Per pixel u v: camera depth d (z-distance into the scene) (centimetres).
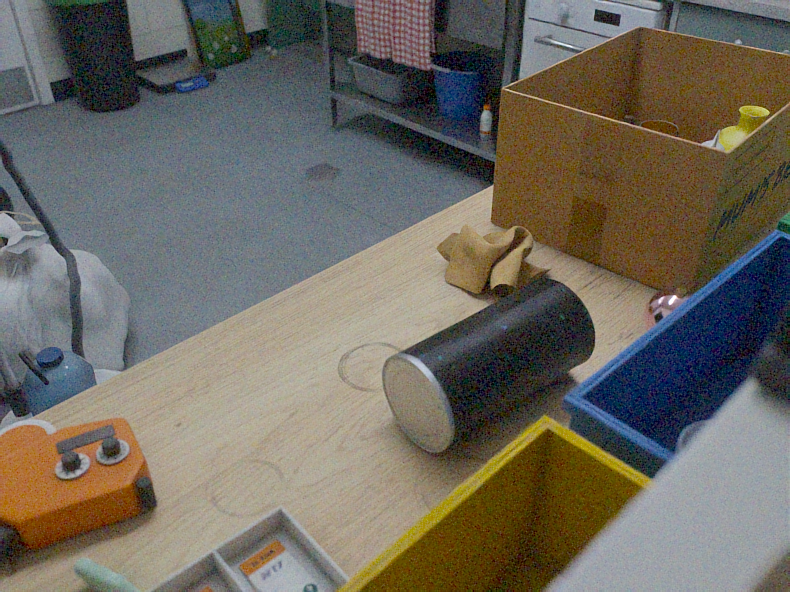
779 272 76.1
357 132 347.2
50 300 188.6
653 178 86.3
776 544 22.9
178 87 389.2
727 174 81.7
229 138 342.7
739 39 198.6
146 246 265.9
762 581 16.4
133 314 232.9
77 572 58.3
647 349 61.4
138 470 64.5
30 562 61.7
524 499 55.9
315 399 77.3
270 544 62.2
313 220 280.2
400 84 314.1
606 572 22.2
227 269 253.4
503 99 95.6
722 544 23.0
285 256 259.8
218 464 70.2
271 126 353.7
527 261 98.4
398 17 276.5
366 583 43.2
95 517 63.1
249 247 264.8
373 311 89.7
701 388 77.6
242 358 82.7
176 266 255.1
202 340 85.4
